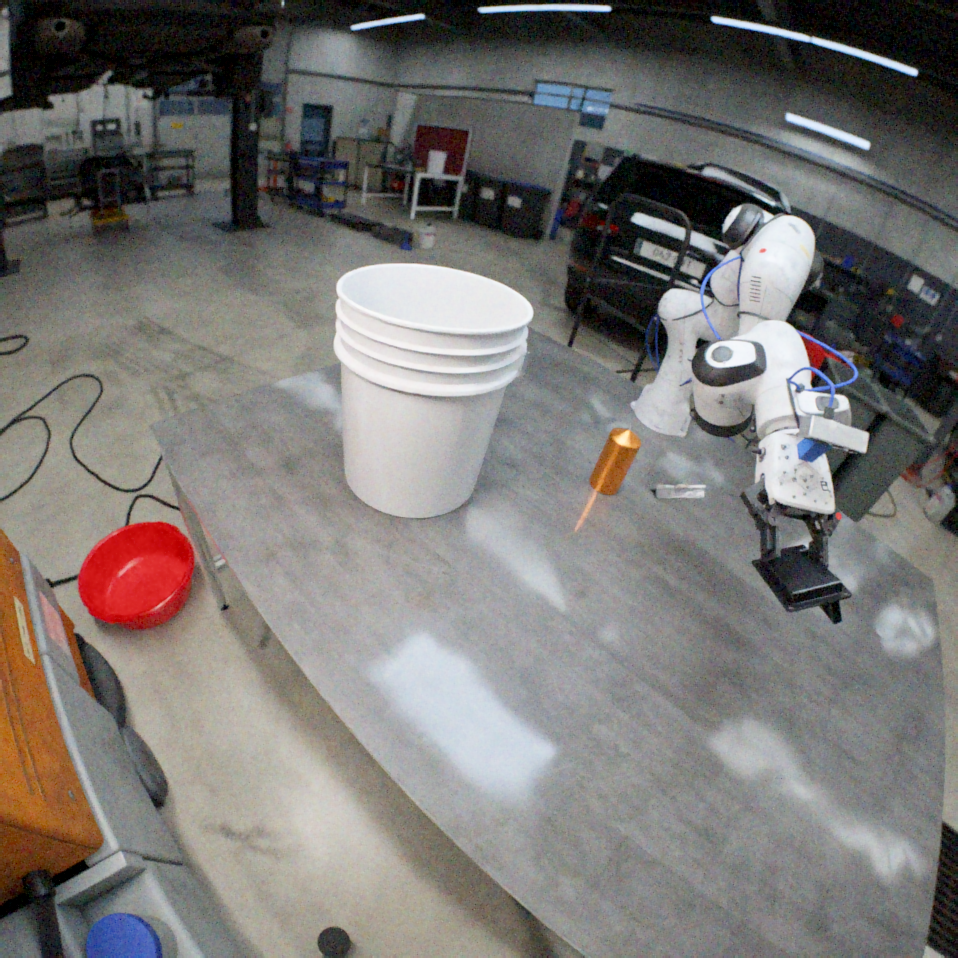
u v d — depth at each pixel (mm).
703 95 6274
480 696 561
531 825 437
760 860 403
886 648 705
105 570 1227
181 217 5432
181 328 2684
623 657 639
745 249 721
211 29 1825
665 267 2875
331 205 6030
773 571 452
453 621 647
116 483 1575
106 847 414
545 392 1248
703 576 800
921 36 2764
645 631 683
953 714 1278
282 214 6031
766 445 506
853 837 413
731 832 435
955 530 2542
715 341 579
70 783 423
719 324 995
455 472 744
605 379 1401
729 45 5481
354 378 646
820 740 543
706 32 5605
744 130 6080
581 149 8426
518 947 724
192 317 2835
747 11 4451
